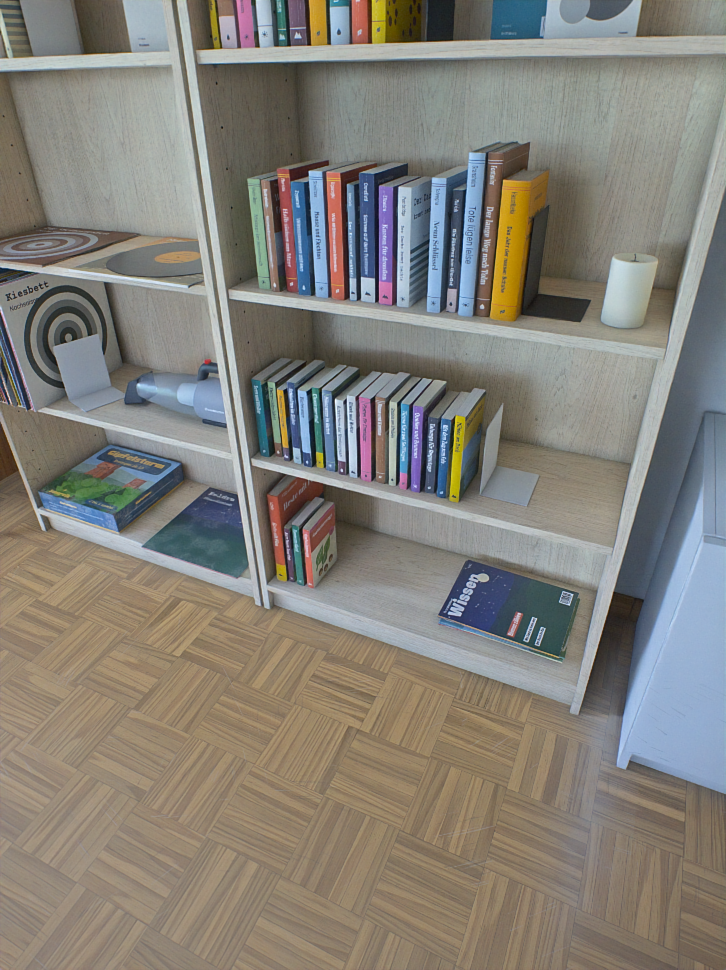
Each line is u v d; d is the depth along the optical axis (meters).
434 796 1.202
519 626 1.409
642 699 1.127
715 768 1.111
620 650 1.494
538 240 1.006
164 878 1.085
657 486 1.368
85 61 1.047
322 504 1.553
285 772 1.248
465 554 1.657
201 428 1.490
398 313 1.044
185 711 1.370
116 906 1.048
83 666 1.477
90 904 1.051
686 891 1.054
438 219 0.957
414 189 0.967
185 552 1.678
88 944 1.002
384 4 0.838
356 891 1.064
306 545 1.489
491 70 1.069
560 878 1.076
